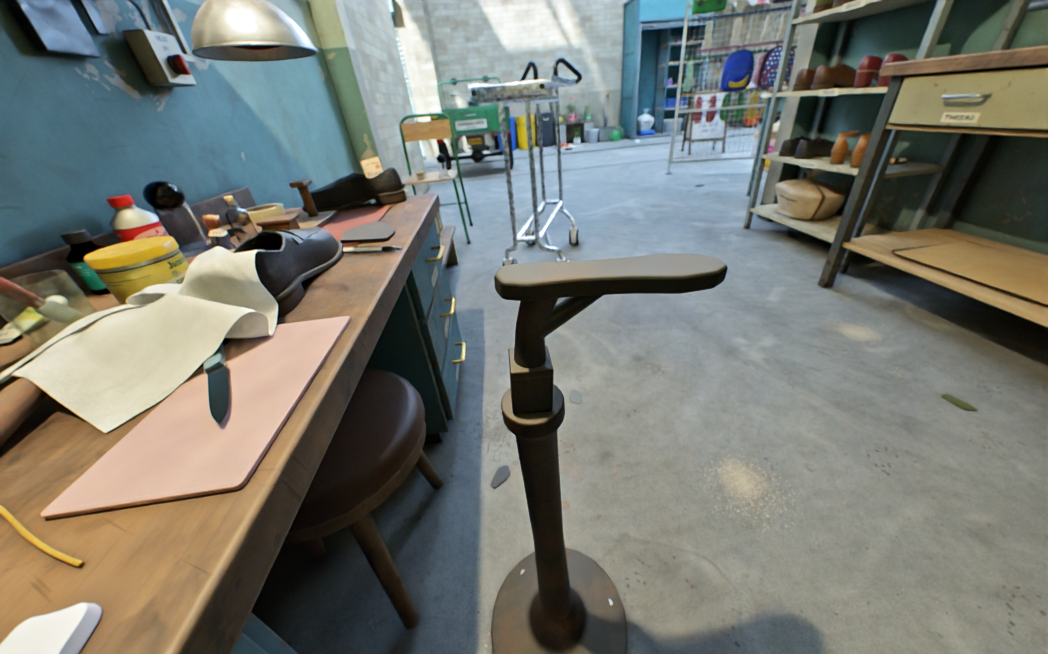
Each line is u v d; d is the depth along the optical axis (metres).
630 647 0.622
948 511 0.769
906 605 0.640
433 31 6.696
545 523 0.452
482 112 4.539
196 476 0.258
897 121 1.231
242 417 0.308
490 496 0.884
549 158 6.040
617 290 0.297
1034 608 0.623
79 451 0.295
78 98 0.659
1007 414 0.967
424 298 0.857
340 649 0.651
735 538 0.757
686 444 0.967
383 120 2.952
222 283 0.427
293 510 0.273
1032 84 0.917
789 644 0.609
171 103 0.852
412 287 0.801
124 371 0.375
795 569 0.701
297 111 1.411
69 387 0.342
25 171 0.571
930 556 0.701
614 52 7.200
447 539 0.803
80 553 0.221
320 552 0.765
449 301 1.192
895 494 0.809
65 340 0.390
